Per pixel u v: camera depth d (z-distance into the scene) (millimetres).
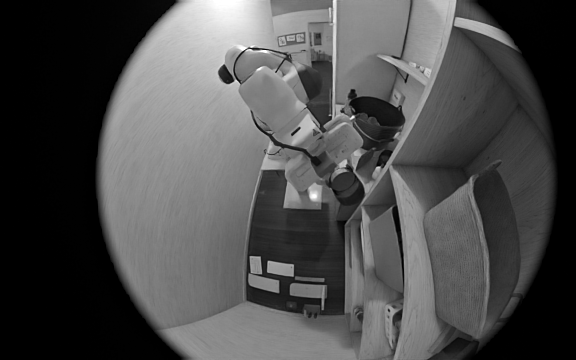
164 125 295
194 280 386
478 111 126
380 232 436
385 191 488
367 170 686
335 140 272
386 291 415
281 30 1952
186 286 292
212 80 577
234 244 985
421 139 236
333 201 1496
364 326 321
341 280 1053
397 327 258
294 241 1267
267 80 162
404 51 534
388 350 196
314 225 1358
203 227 643
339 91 931
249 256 1147
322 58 5421
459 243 122
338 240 1273
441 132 207
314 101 2668
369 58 653
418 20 238
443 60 84
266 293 941
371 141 658
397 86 787
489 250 123
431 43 279
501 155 138
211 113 689
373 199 567
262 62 245
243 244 1136
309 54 2790
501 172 142
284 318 710
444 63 87
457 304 71
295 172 287
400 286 252
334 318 782
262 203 1481
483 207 178
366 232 574
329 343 404
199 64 376
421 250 212
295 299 934
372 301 396
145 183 202
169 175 383
